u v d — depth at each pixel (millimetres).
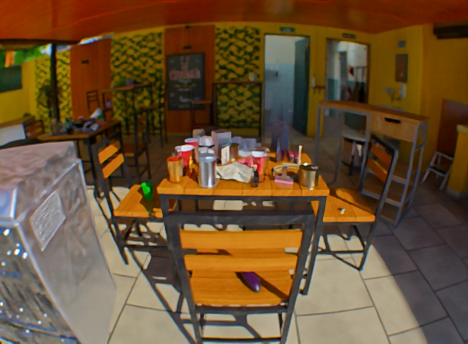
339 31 4485
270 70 6087
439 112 3075
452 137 3137
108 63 4774
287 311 885
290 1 2948
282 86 6358
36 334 723
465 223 1954
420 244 1781
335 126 6377
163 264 1699
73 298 796
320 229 1259
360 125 5628
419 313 1131
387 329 1086
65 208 889
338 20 3745
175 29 4554
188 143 1566
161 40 4641
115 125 2957
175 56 4703
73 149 1035
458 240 1725
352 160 3180
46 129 5297
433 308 1131
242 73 4865
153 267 1660
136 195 1711
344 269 1632
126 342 1044
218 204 2564
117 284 1457
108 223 2145
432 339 918
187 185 1228
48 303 684
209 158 1170
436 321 1028
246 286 968
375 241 1904
